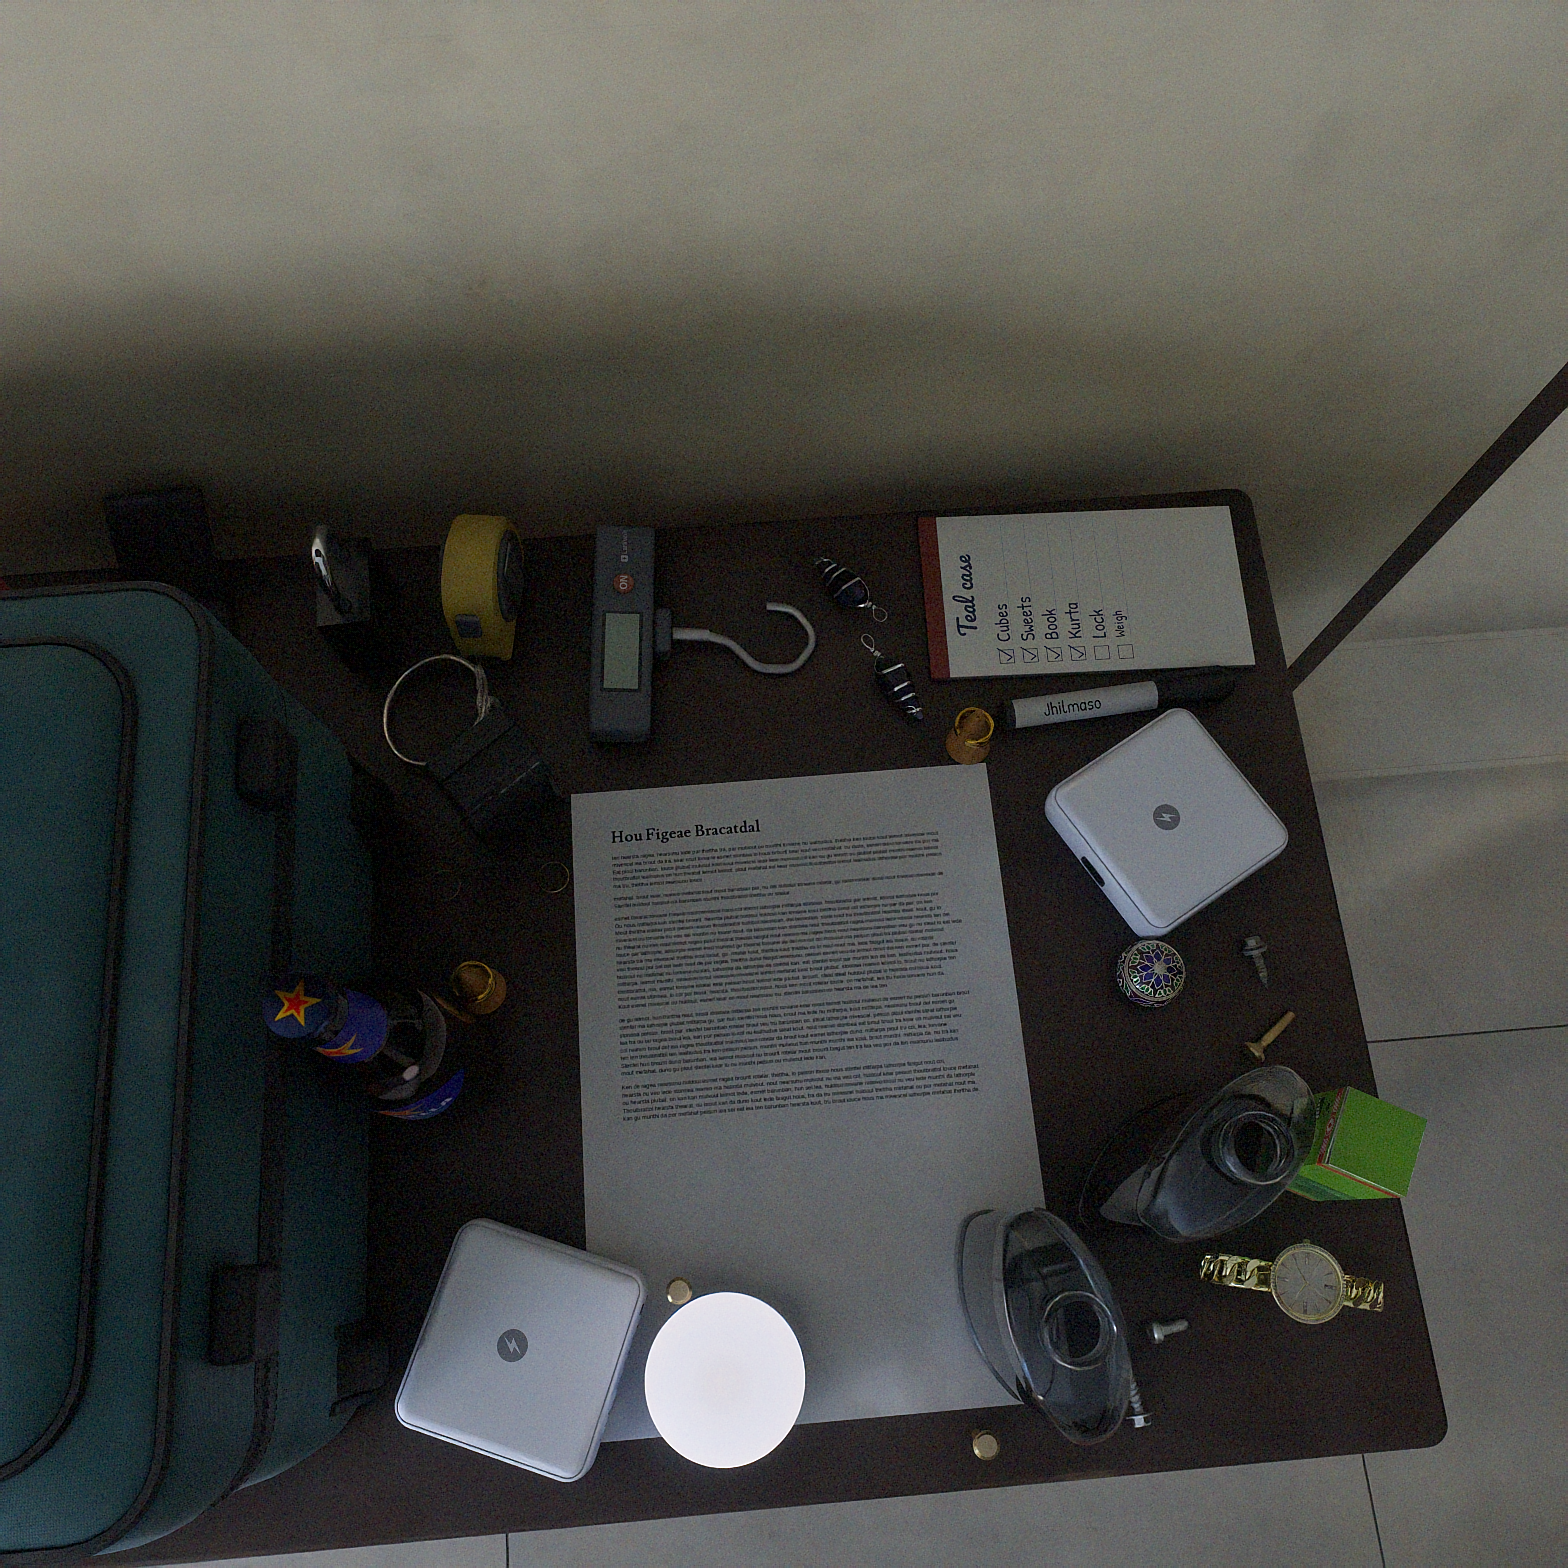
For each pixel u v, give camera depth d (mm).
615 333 675
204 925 505
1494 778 1521
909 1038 713
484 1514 642
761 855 743
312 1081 605
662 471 802
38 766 504
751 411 750
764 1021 715
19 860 493
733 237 617
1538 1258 1363
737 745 763
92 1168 466
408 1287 673
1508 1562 1278
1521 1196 1381
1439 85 565
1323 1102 622
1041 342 711
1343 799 1513
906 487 843
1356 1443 654
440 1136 696
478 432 747
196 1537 639
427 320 654
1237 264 664
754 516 862
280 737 552
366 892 712
